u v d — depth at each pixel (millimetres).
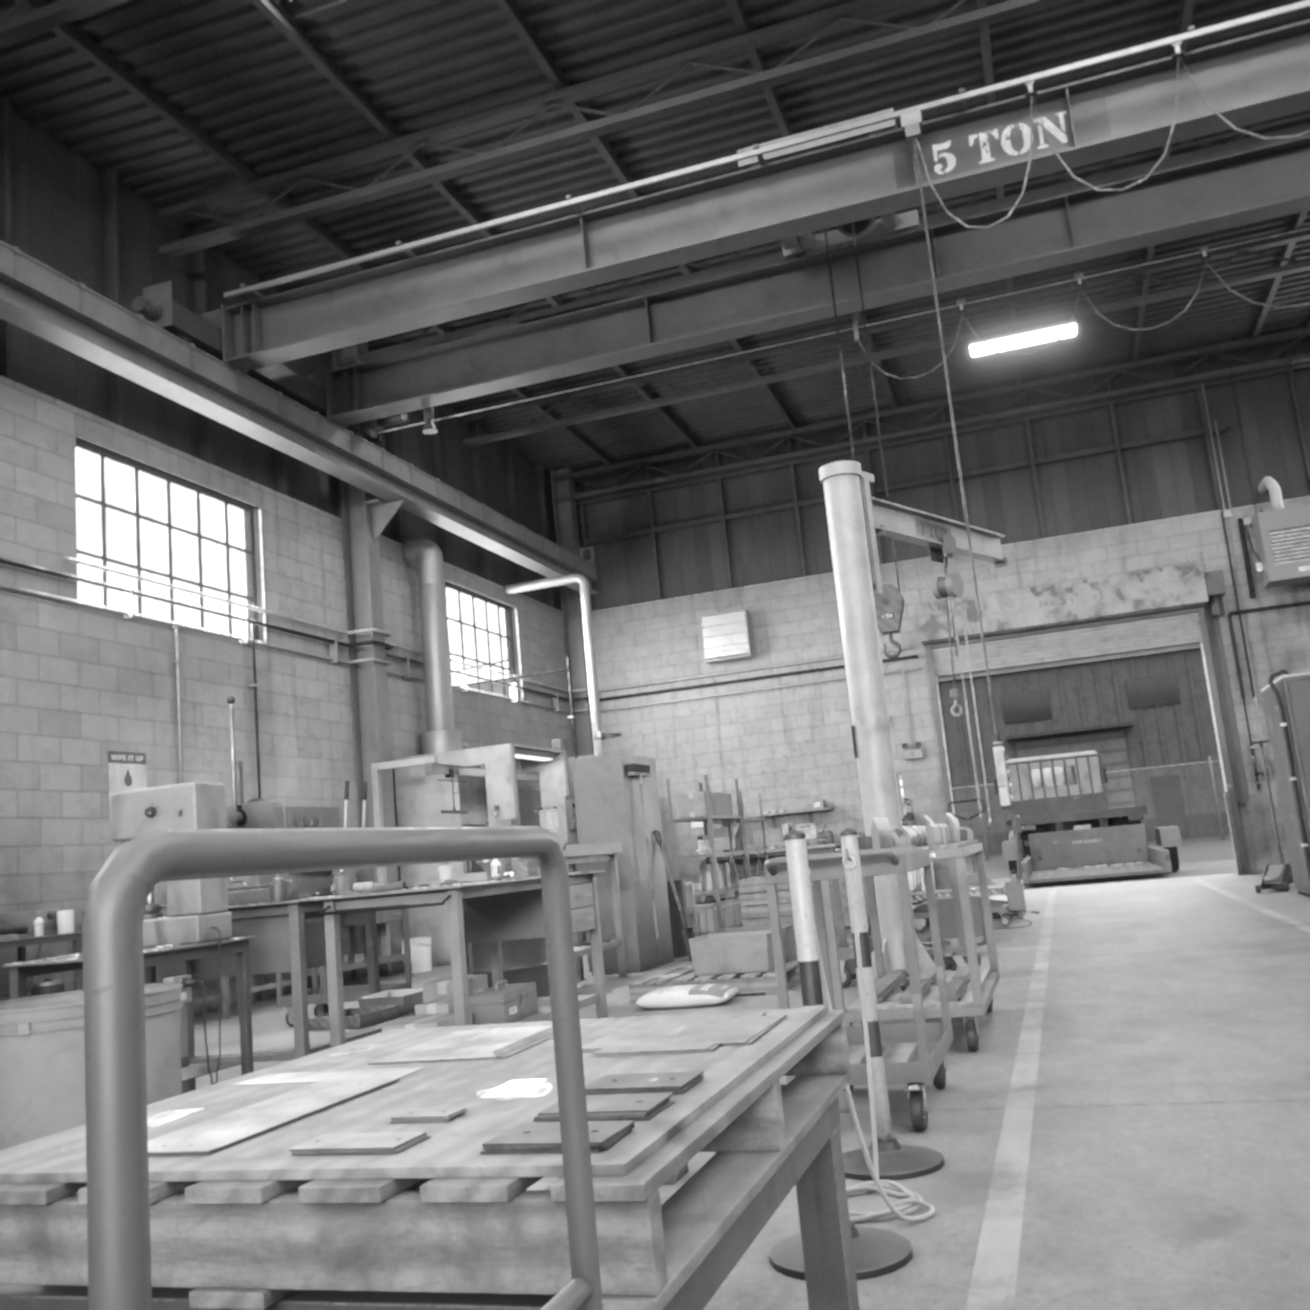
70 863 9145
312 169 10688
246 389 10911
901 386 17739
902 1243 2715
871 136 9019
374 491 13133
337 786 12678
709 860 14181
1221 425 17004
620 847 10036
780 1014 2314
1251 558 16633
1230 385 17126
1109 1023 5489
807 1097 2140
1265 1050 4568
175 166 10756
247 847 656
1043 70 10548
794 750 18289
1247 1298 2293
